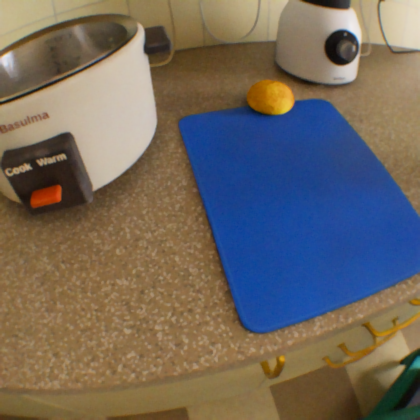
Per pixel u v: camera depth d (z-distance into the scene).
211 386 0.586
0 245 0.336
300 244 0.321
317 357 0.659
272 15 0.618
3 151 0.269
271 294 0.288
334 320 0.268
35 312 0.282
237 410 0.954
